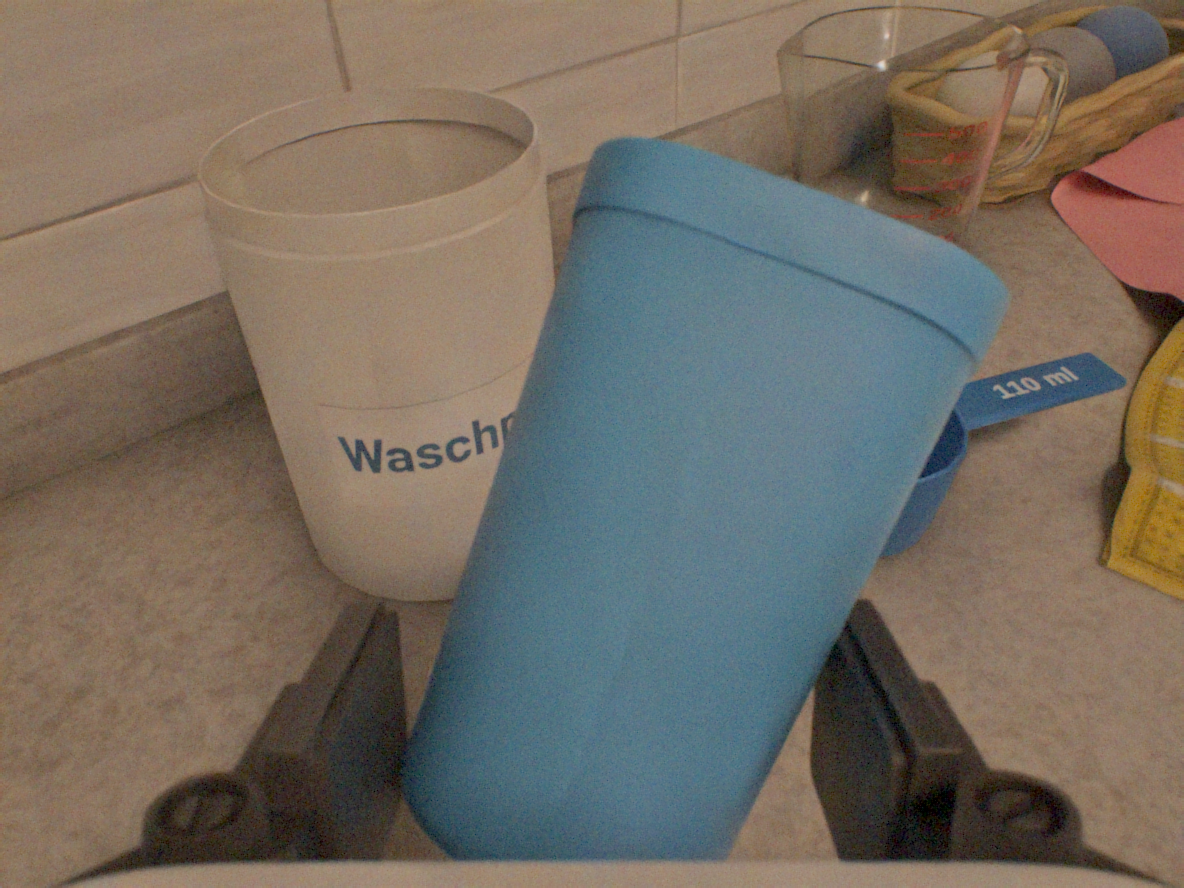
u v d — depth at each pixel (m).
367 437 0.281
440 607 0.329
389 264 0.246
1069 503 0.355
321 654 0.122
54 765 0.285
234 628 0.325
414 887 0.066
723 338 0.117
